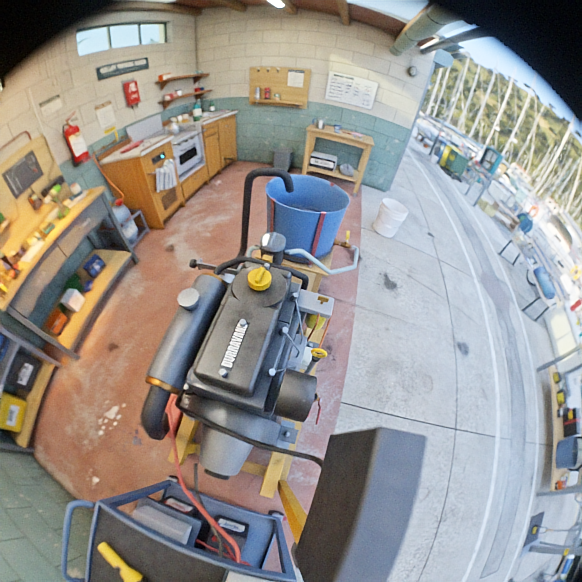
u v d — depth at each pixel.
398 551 0.177
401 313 1.690
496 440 1.241
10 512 0.362
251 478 1.166
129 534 0.428
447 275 1.969
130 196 1.625
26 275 0.748
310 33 0.732
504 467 1.128
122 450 1.162
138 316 1.563
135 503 1.029
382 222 1.983
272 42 0.933
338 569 0.173
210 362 0.496
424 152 5.066
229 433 0.570
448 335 1.637
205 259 1.818
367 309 1.681
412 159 4.042
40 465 0.987
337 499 0.275
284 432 0.834
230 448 0.684
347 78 1.266
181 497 0.973
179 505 0.882
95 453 1.125
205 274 0.635
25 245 0.725
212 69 1.353
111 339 1.472
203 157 2.031
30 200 0.714
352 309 1.670
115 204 1.501
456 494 1.087
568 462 0.662
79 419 1.203
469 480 1.122
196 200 2.244
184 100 1.623
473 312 1.786
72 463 1.063
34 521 0.463
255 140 2.446
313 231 1.038
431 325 1.665
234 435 0.566
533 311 1.992
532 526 0.739
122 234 1.466
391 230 2.022
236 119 2.146
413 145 5.336
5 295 0.635
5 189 0.461
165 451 1.192
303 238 1.085
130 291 1.660
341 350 1.523
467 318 1.742
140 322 1.542
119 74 0.635
